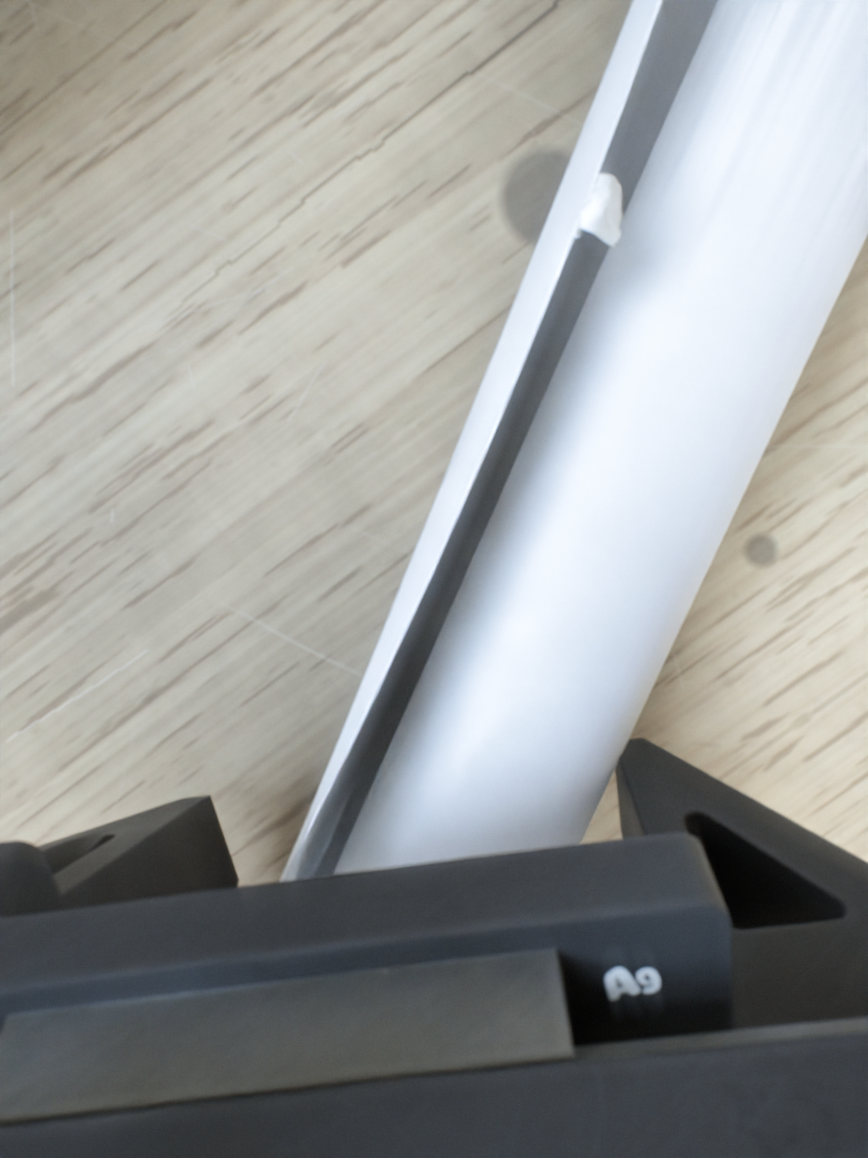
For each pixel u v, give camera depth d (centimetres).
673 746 13.7
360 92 12.5
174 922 6.6
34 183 12.5
